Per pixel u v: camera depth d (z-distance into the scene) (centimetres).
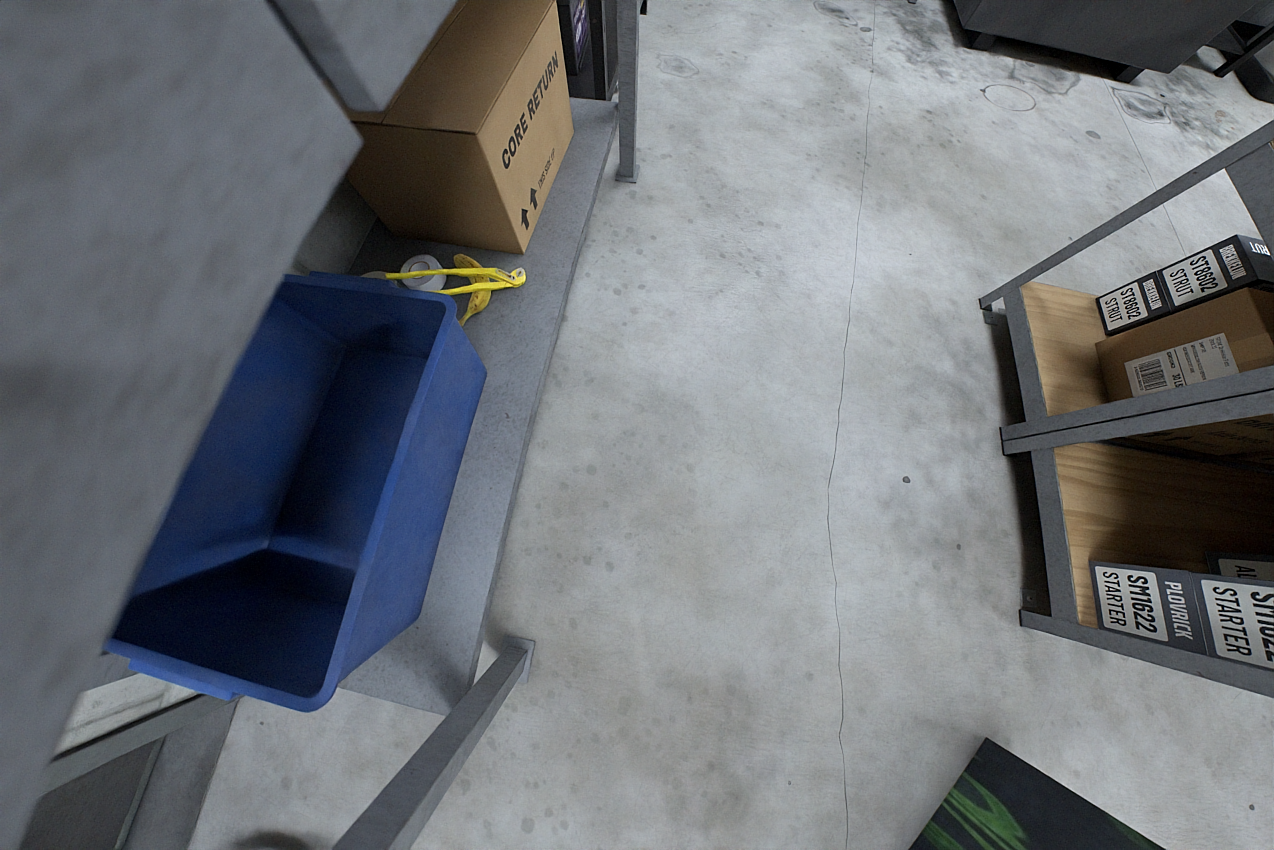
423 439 44.0
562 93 69.7
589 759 61.9
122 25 7.0
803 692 65.6
